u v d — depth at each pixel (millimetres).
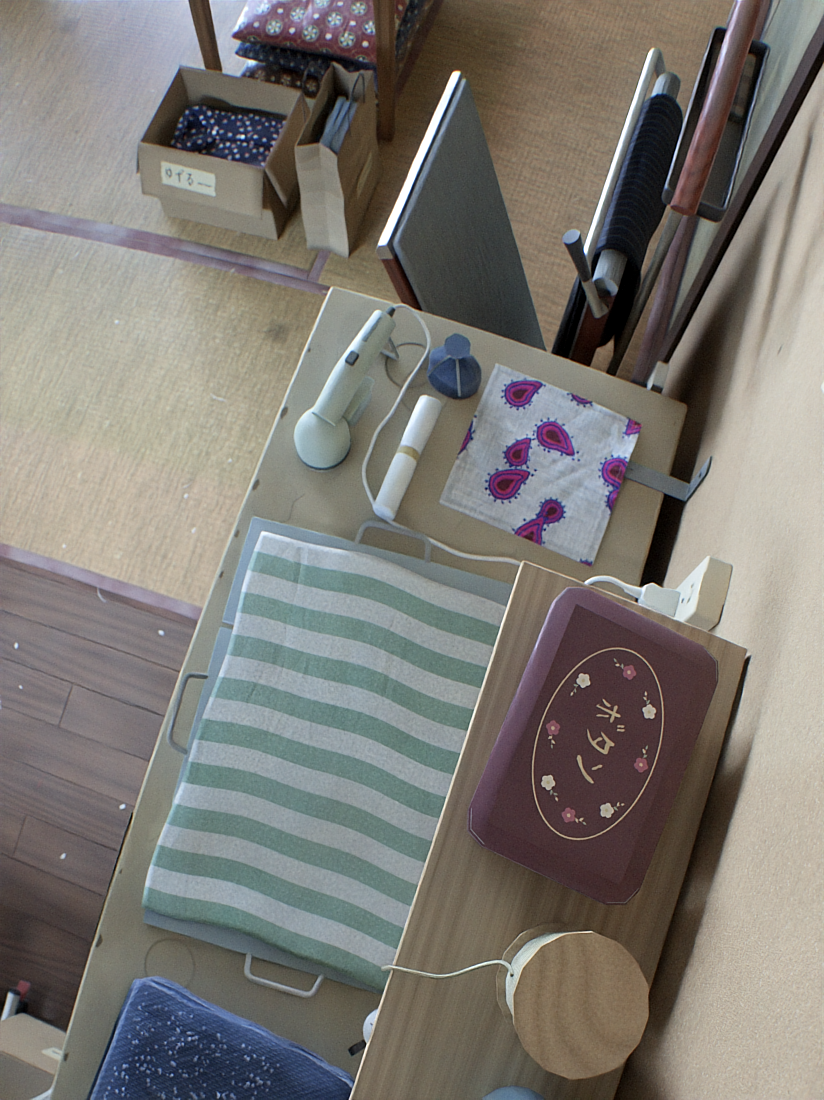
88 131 1817
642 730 509
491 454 947
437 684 926
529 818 507
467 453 947
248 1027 874
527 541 943
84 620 1749
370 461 947
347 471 947
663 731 509
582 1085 547
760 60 791
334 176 1544
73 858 1723
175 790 923
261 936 910
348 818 918
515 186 1806
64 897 1719
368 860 916
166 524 1761
